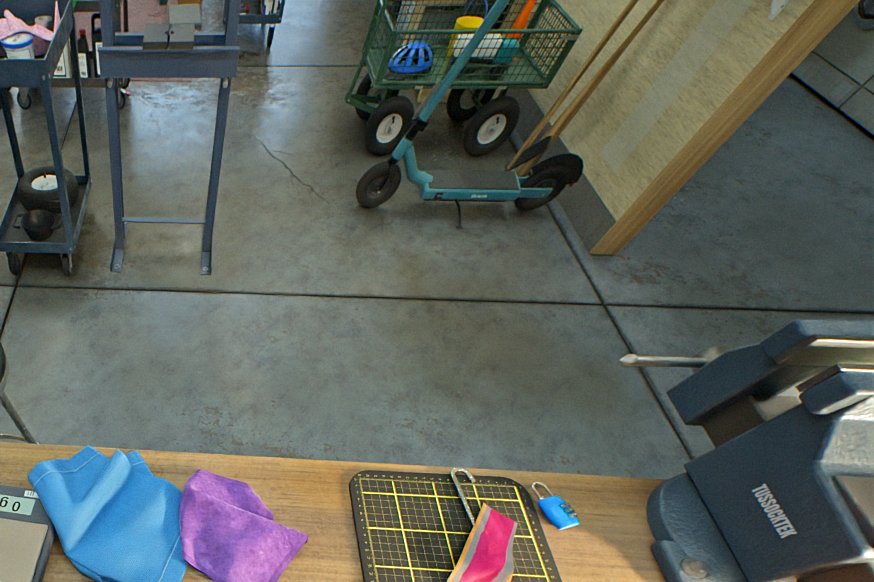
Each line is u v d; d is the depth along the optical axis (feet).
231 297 6.876
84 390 6.101
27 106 9.848
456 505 1.717
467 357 6.166
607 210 6.842
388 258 7.190
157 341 6.489
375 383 6.002
